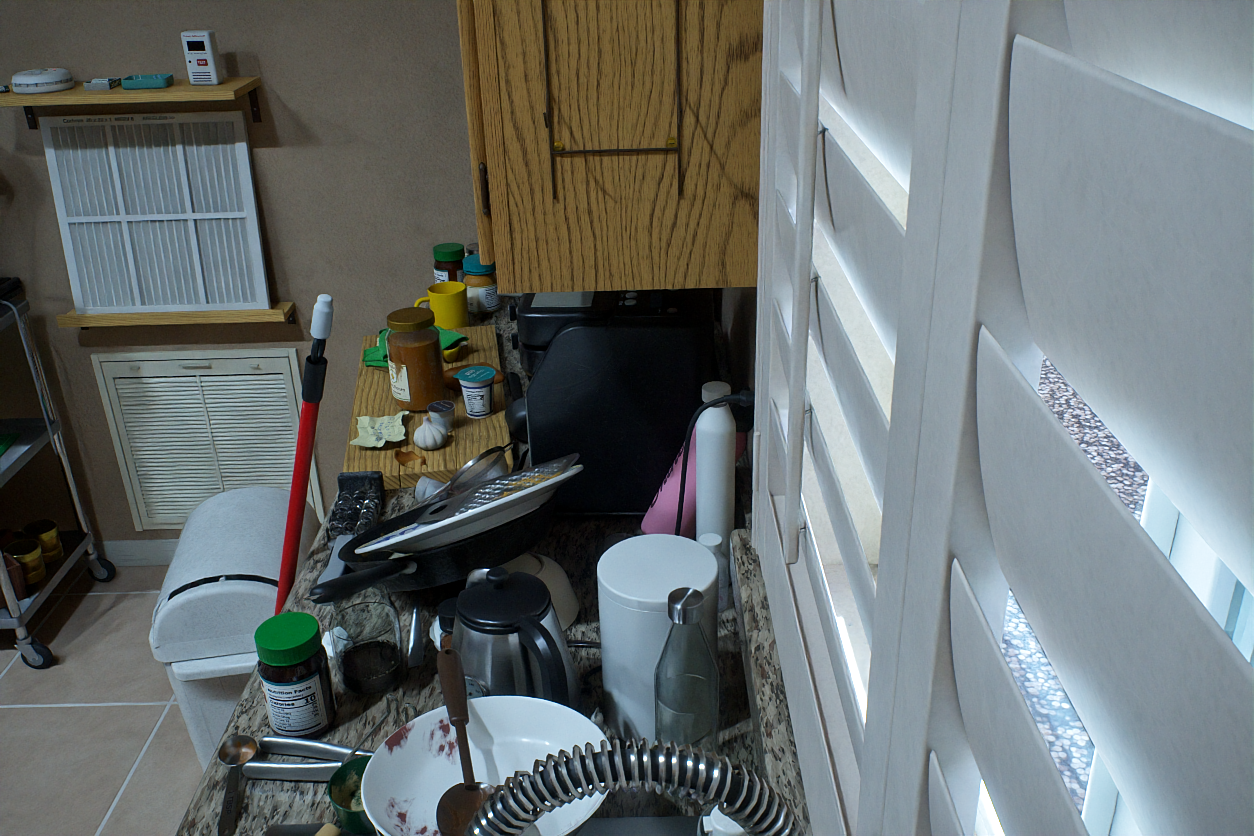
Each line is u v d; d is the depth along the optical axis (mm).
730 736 1236
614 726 1237
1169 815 274
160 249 2809
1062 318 343
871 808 589
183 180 2737
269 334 2956
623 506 1641
